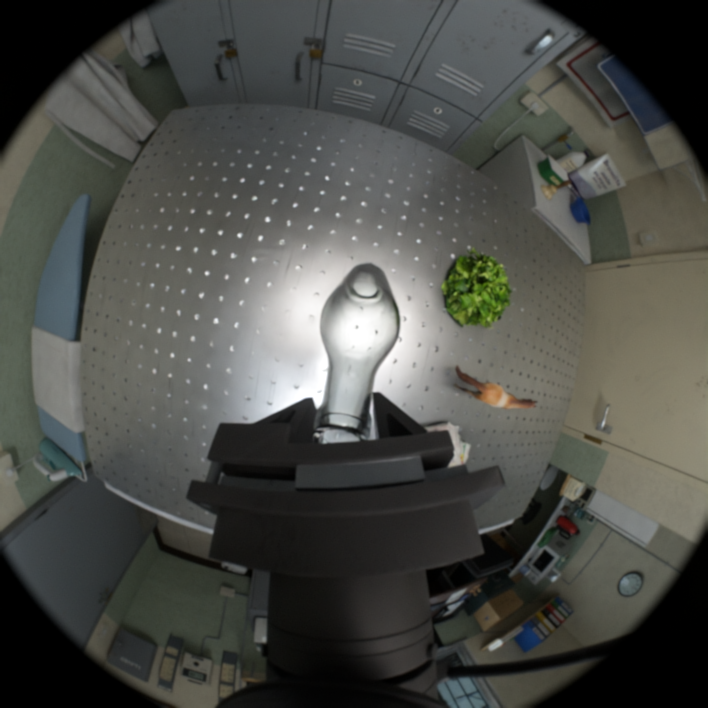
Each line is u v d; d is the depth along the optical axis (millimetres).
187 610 713
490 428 594
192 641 449
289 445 71
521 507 710
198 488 56
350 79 394
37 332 294
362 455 66
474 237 525
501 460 625
